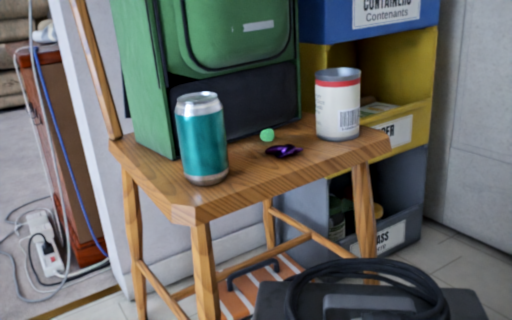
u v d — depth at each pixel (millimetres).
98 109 926
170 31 639
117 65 920
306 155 686
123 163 772
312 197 1026
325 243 946
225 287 887
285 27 713
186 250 1146
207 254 620
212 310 643
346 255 897
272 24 693
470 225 1198
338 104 707
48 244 1261
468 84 1094
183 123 573
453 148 1181
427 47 1037
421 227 1293
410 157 1171
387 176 1262
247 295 858
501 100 1034
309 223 1067
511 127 1030
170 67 661
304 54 911
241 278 910
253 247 1257
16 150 2309
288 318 556
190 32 636
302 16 884
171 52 650
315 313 572
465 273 1083
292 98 830
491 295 1004
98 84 805
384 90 1186
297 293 587
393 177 1243
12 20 3551
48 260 1239
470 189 1168
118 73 926
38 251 1295
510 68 996
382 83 1185
